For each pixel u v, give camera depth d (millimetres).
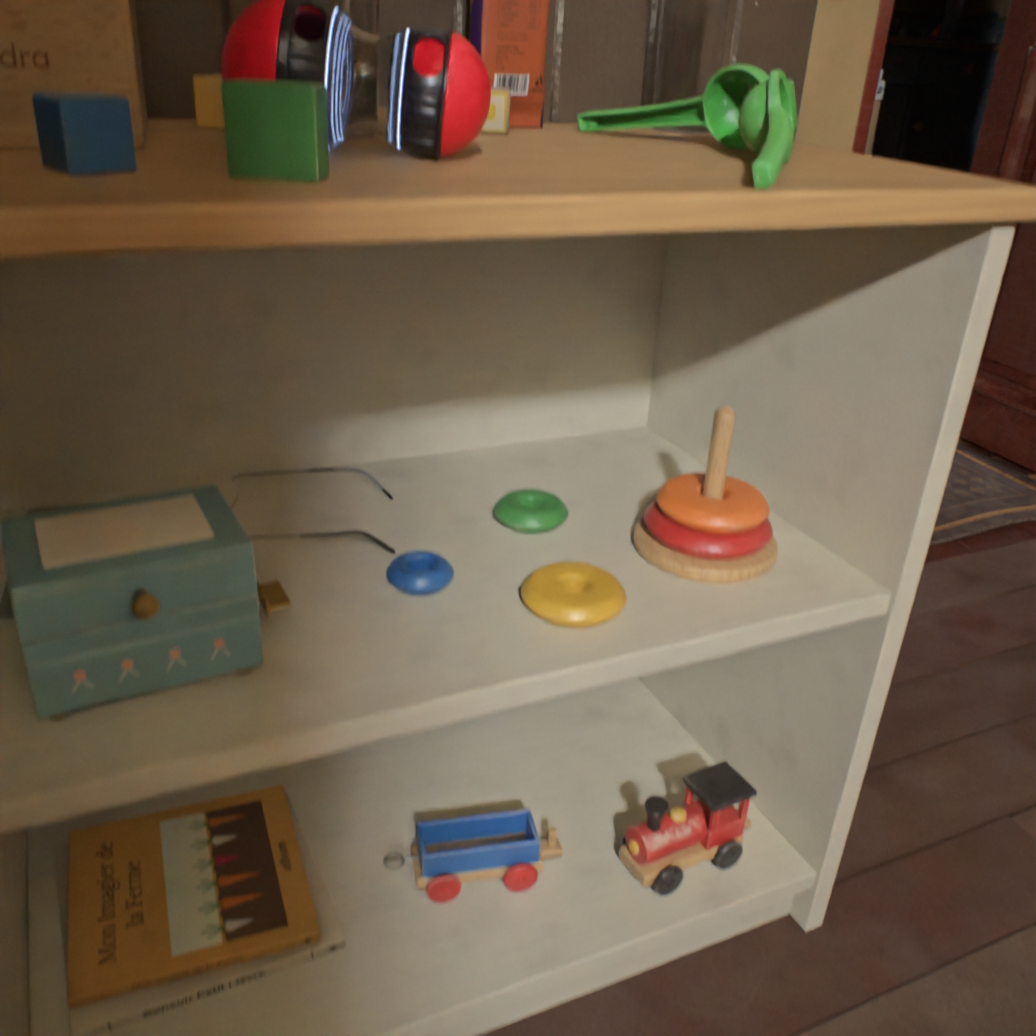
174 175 489
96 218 405
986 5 3785
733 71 716
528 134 778
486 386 982
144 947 787
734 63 958
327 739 602
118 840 888
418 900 875
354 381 919
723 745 1045
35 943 812
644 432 1072
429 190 482
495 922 857
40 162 510
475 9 754
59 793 538
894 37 3411
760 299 877
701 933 924
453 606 730
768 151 555
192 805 933
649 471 976
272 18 533
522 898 882
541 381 1007
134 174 486
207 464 894
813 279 811
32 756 560
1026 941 961
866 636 817
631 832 888
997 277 666
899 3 3839
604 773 1039
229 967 788
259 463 915
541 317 974
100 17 540
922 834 1089
